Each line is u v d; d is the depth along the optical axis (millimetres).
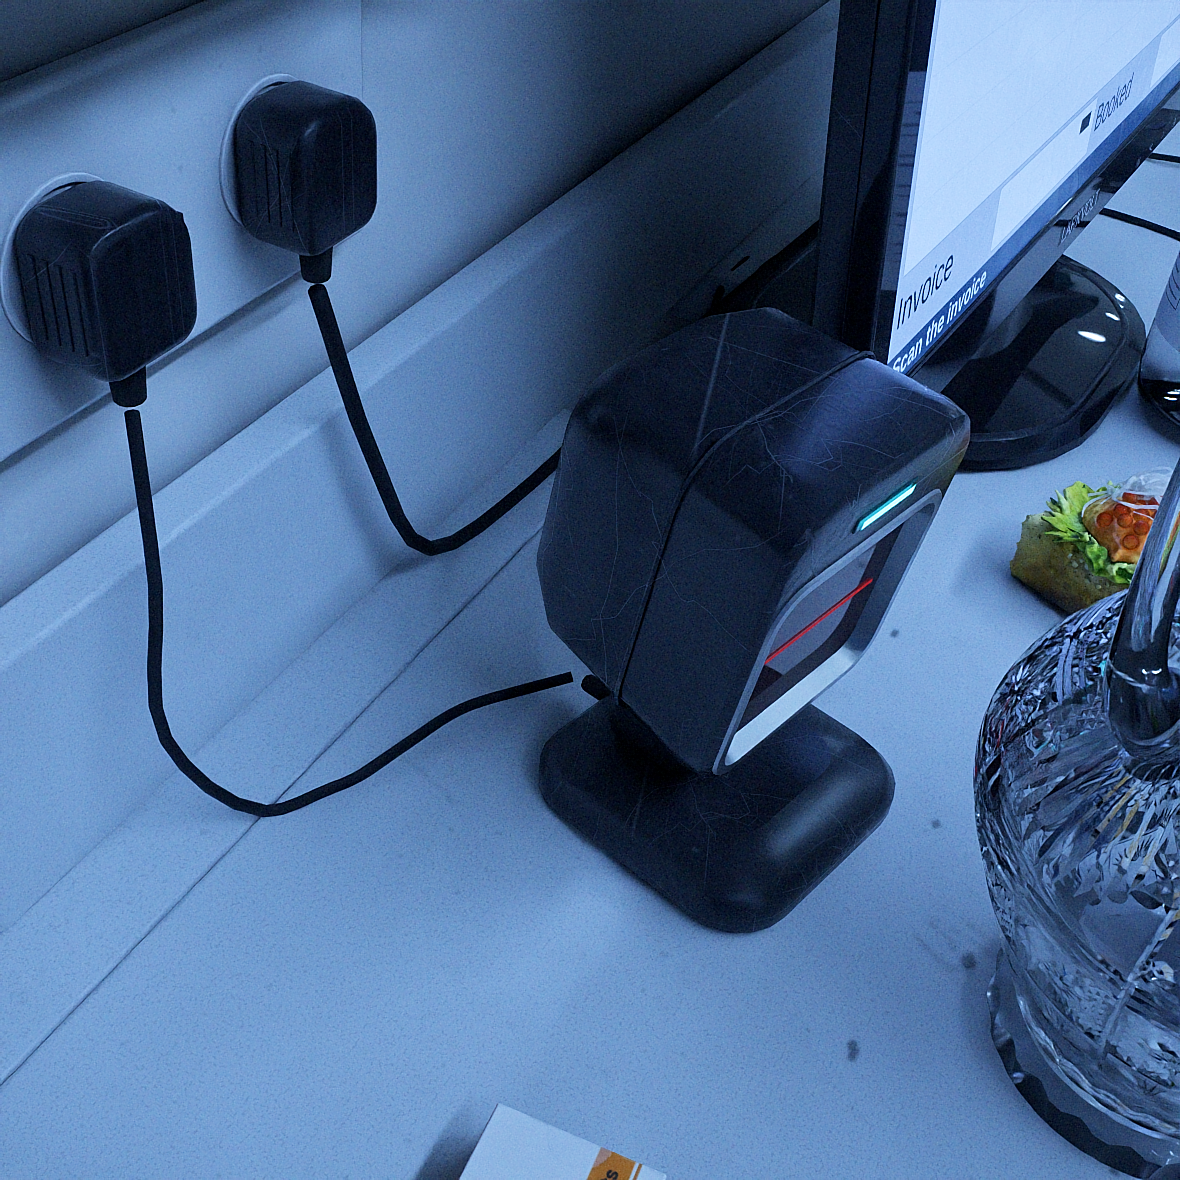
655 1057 408
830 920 449
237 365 454
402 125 487
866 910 453
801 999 427
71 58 341
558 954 431
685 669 393
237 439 458
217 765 475
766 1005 424
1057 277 753
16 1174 368
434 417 539
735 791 456
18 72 337
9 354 350
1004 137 522
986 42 471
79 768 422
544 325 596
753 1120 396
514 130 557
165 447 437
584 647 423
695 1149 388
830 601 415
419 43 478
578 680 519
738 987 428
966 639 554
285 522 473
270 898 438
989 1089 409
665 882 442
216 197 397
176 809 460
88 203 336
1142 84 684
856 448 369
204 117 380
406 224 513
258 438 460
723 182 722
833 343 404
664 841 443
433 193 521
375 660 518
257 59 391
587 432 385
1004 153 529
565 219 590
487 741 493
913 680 534
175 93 368
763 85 722
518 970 426
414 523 557
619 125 640
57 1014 402
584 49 584
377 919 435
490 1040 408
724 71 727
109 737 430
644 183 634
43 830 418
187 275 357
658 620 392
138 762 448
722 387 380
